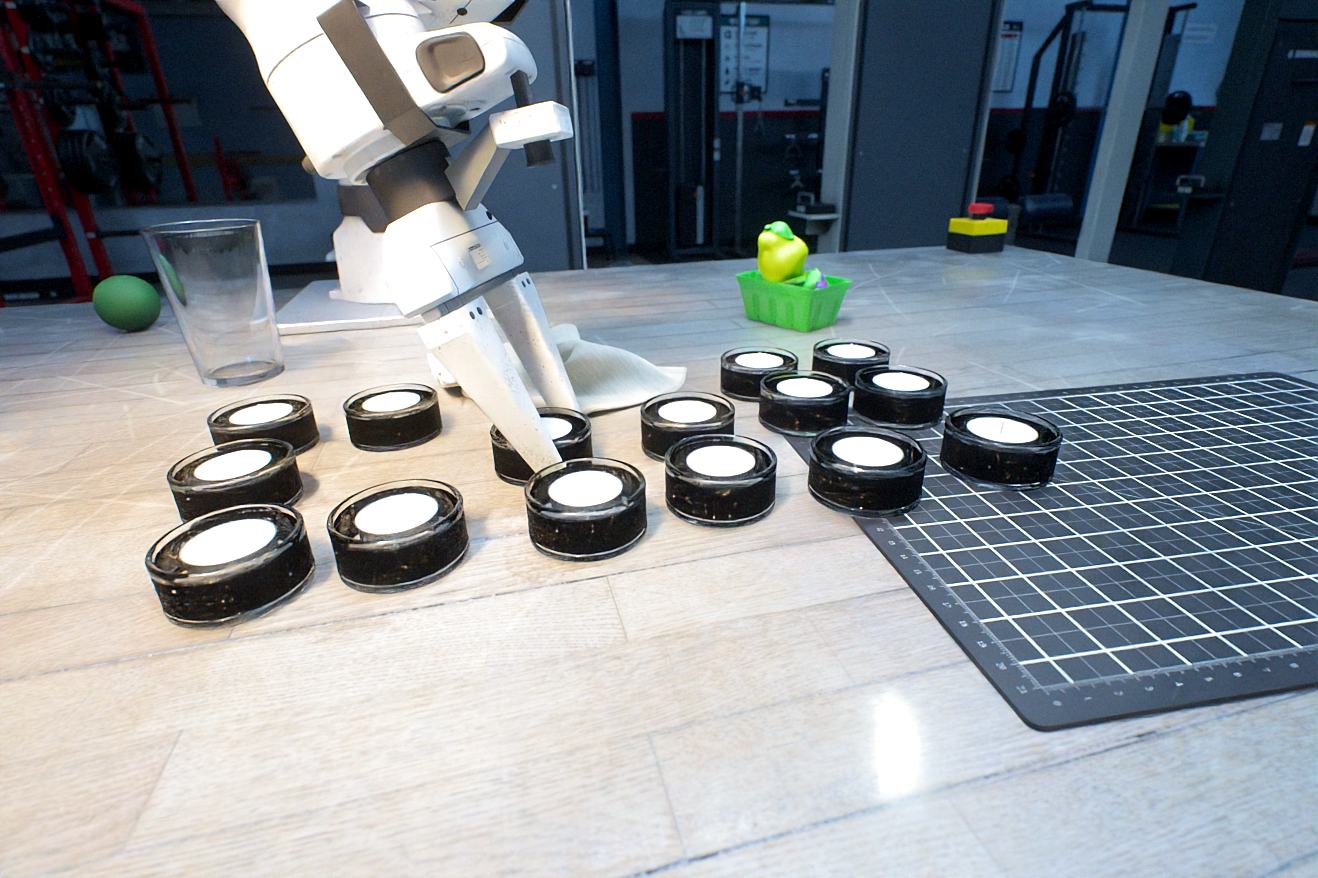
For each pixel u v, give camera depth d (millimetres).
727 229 6835
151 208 5488
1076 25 6996
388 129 331
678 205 6138
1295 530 344
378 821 209
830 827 204
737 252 6292
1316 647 266
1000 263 1085
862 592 309
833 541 348
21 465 454
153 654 280
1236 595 297
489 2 385
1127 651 266
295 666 272
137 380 619
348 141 330
